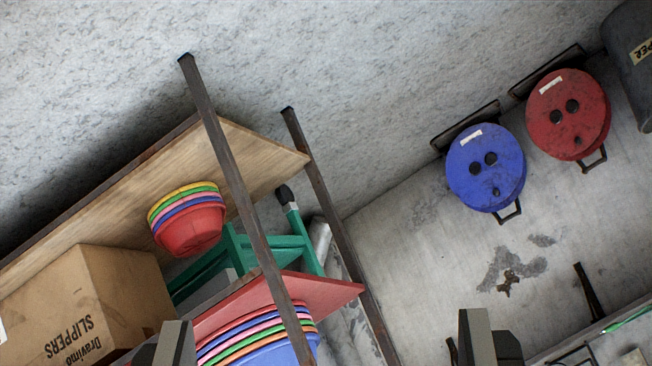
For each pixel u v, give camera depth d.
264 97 2.718
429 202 3.807
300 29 2.480
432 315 3.777
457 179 3.564
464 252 3.736
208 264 3.022
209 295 3.101
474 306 3.707
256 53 2.487
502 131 3.525
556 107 3.431
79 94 2.291
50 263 2.613
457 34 2.913
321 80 2.782
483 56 3.142
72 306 2.571
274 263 2.220
